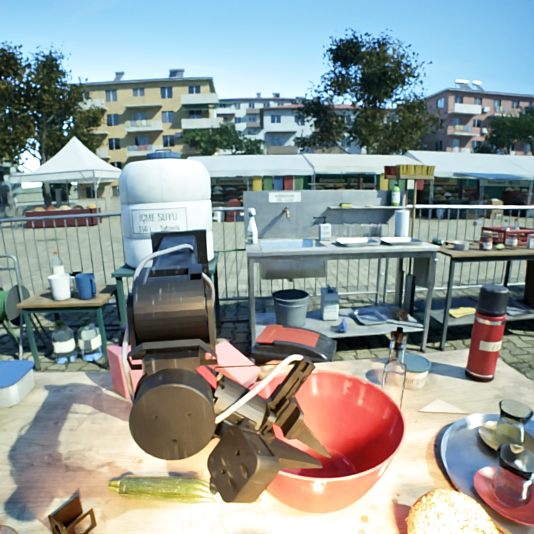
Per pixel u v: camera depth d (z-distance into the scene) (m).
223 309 3.692
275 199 2.787
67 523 0.487
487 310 0.813
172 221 2.328
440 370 0.929
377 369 0.955
